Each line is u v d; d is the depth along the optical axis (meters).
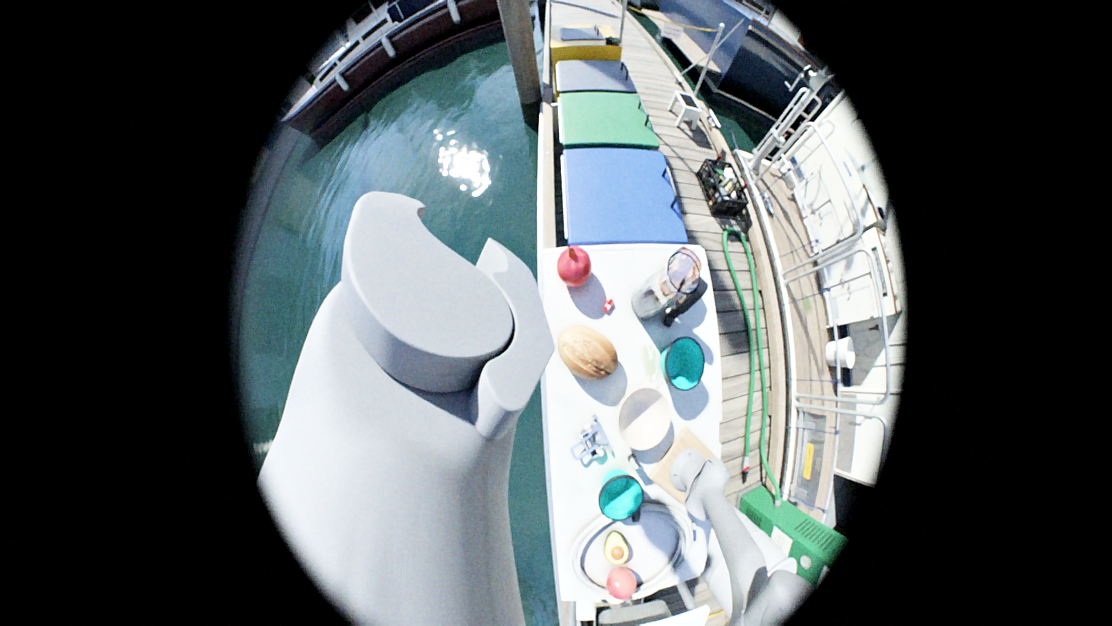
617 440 0.452
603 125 0.742
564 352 0.425
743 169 1.476
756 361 1.191
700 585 0.905
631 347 0.483
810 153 1.048
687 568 0.367
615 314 0.497
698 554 0.373
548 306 0.508
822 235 1.077
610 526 0.415
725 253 1.307
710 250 1.343
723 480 0.285
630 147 0.747
